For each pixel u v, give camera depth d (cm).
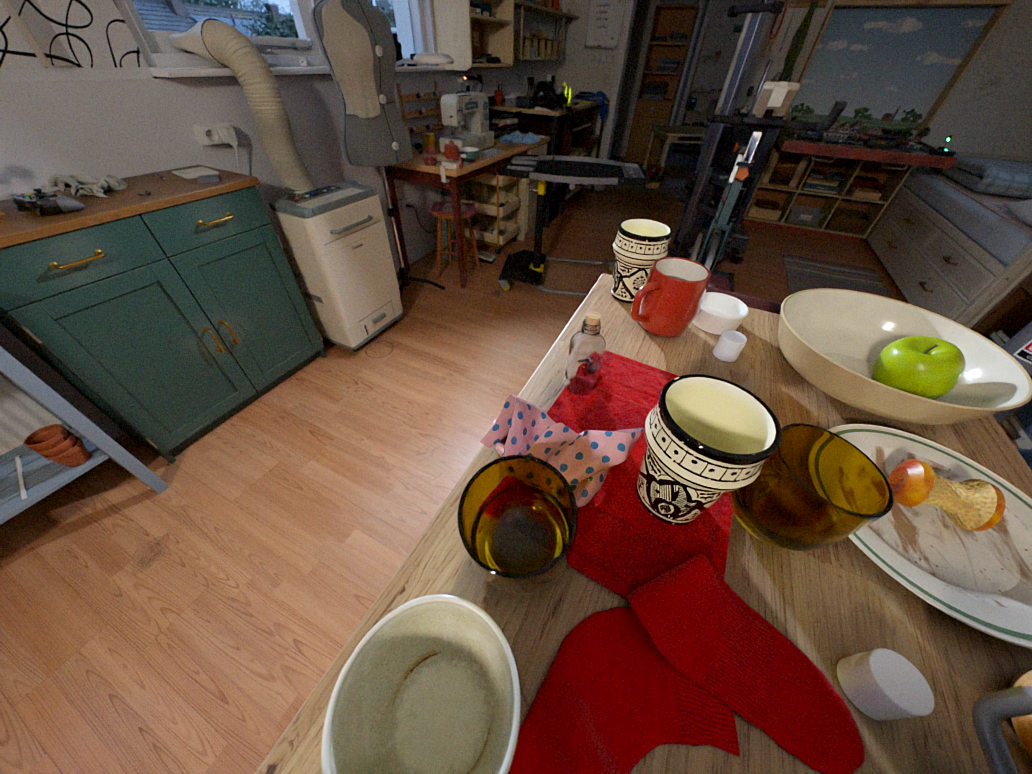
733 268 282.8
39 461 108.5
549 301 236.5
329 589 107.1
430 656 22.7
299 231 145.1
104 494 127.3
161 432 129.1
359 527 121.2
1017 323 186.0
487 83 287.3
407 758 19.7
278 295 152.8
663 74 511.9
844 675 23.0
